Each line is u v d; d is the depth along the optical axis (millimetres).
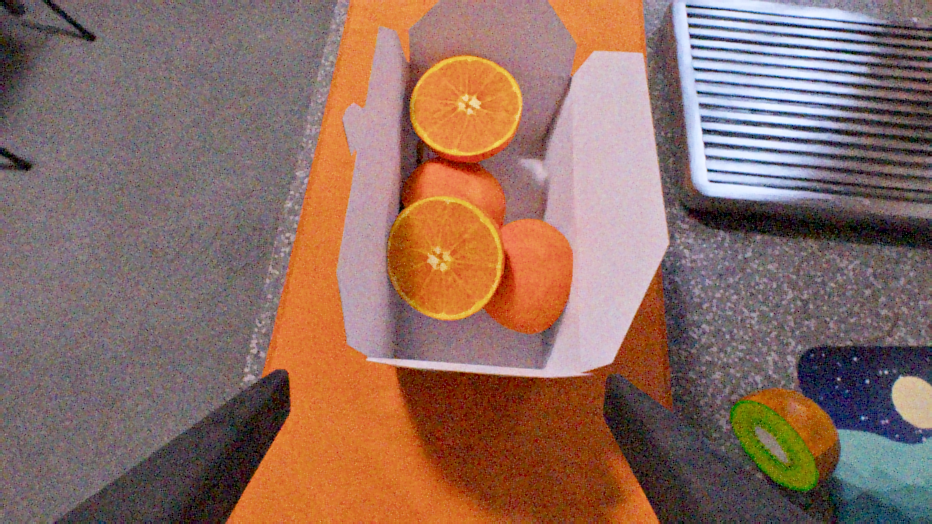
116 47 1599
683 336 352
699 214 391
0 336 1228
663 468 102
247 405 117
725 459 99
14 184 1392
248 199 1405
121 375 1204
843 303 367
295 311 346
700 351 348
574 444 320
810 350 351
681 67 416
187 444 100
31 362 1207
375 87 289
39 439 1141
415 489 306
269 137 1489
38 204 1371
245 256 1338
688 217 390
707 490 90
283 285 354
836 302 367
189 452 98
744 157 385
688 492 92
